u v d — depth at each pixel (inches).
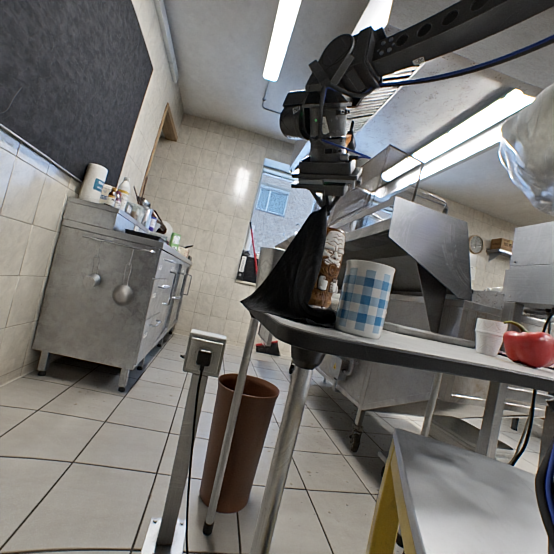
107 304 61.73
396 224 39.43
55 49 45.42
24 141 43.31
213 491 32.14
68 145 54.50
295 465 50.54
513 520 10.37
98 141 65.51
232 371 100.78
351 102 16.12
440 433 47.54
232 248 144.56
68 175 58.54
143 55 76.25
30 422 44.01
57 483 34.07
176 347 114.35
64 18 46.08
